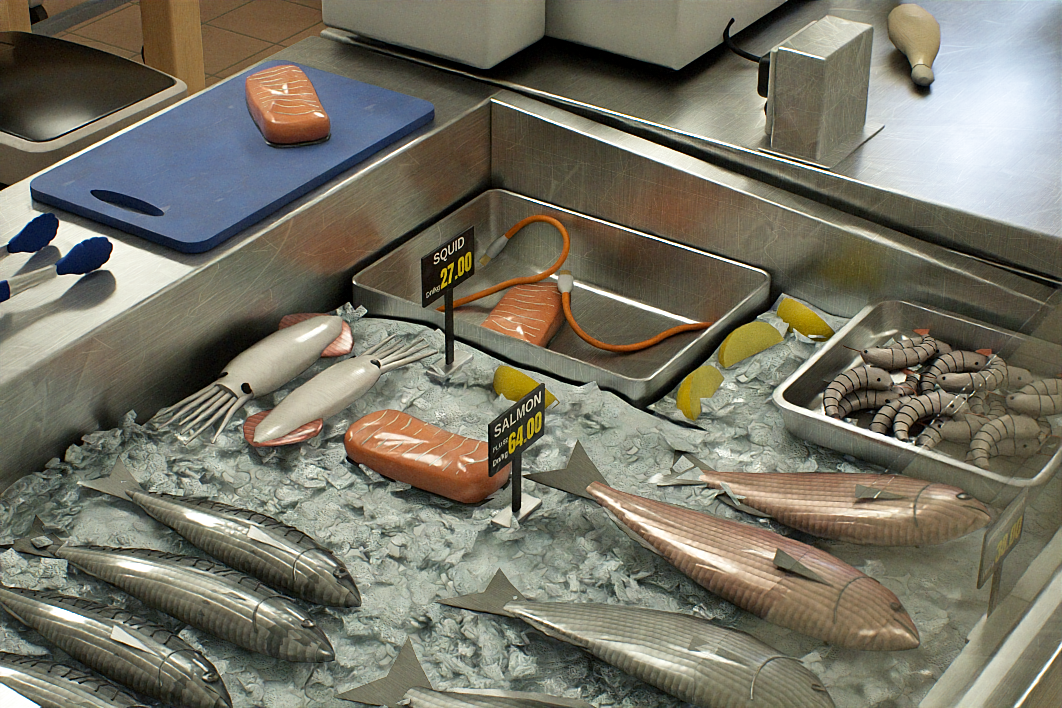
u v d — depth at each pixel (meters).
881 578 1.546
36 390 1.596
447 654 1.456
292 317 1.822
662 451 1.688
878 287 1.849
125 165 1.856
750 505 1.609
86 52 2.939
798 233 1.872
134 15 4.573
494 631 1.481
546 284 1.978
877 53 2.109
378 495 1.633
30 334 1.627
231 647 1.464
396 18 2.064
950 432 1.676
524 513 1.597
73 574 1.551
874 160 1.899
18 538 1.585
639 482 1.641
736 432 1.704
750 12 2.133
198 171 1.846
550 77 2.052
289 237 1.807
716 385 1.760
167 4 3.358
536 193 2.025
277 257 1.801
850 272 1.859
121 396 1.682
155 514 1.588
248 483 1.649
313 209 1.824
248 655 1.469
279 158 1.869
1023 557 1.575
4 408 1.572
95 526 1.594
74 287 1.690
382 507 1.602
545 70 2.067
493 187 2.053
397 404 1.735
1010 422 1.655
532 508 1.603
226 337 1.774
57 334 1.627
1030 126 1.964
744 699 1.365
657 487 1.644
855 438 1.653
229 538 1.533
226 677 1.448
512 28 2.042
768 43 2.129
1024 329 1.783
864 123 1.954
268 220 1.791
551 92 2.022
